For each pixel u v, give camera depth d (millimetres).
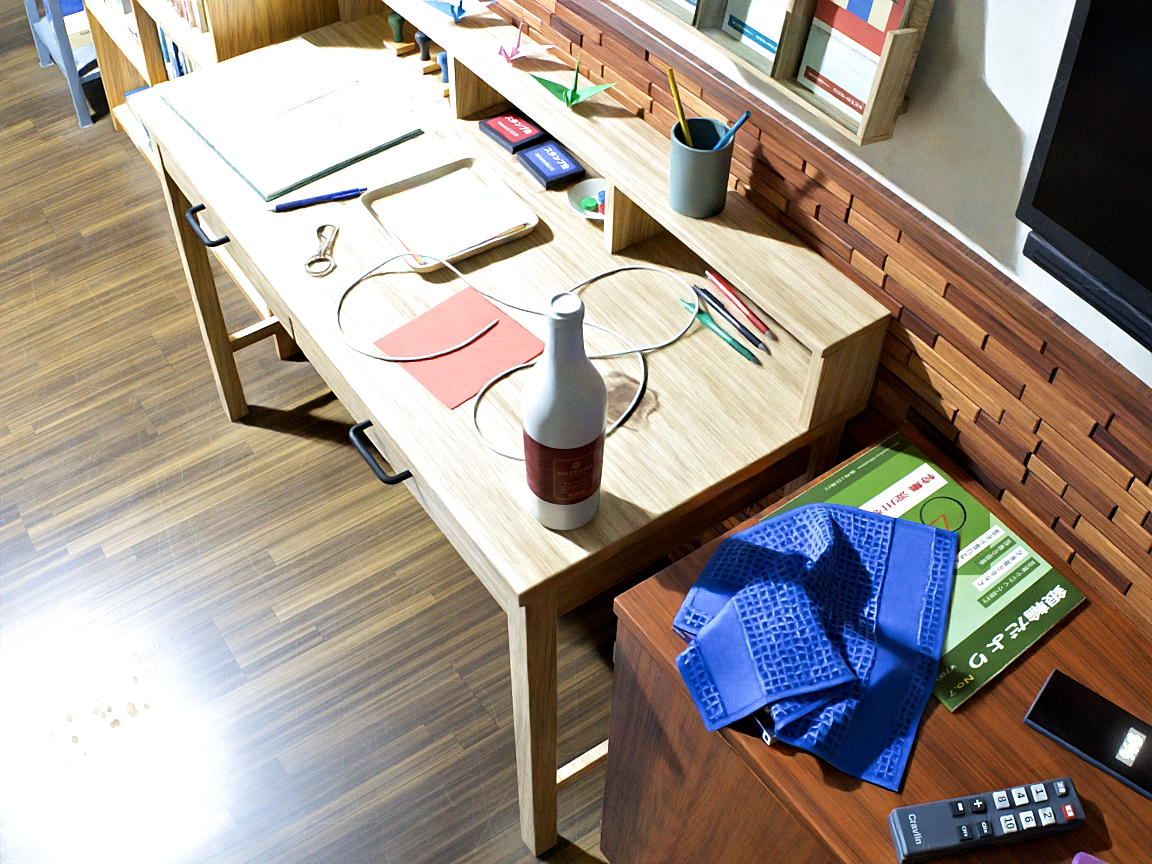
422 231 1547
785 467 1407
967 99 1059
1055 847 979
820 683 1052
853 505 1237
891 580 1169
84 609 2033
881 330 1282
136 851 1730
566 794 1814
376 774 1834
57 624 2010
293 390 2395
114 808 1778
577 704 1922
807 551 1193
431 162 1670
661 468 1292
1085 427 1099
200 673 1952
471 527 1238
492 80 1585
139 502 2198
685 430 1329
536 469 1172
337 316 1449
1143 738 1039
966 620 1139
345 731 1885
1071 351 1066
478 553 1235
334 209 1598
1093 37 825
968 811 984
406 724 1895
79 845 1731
